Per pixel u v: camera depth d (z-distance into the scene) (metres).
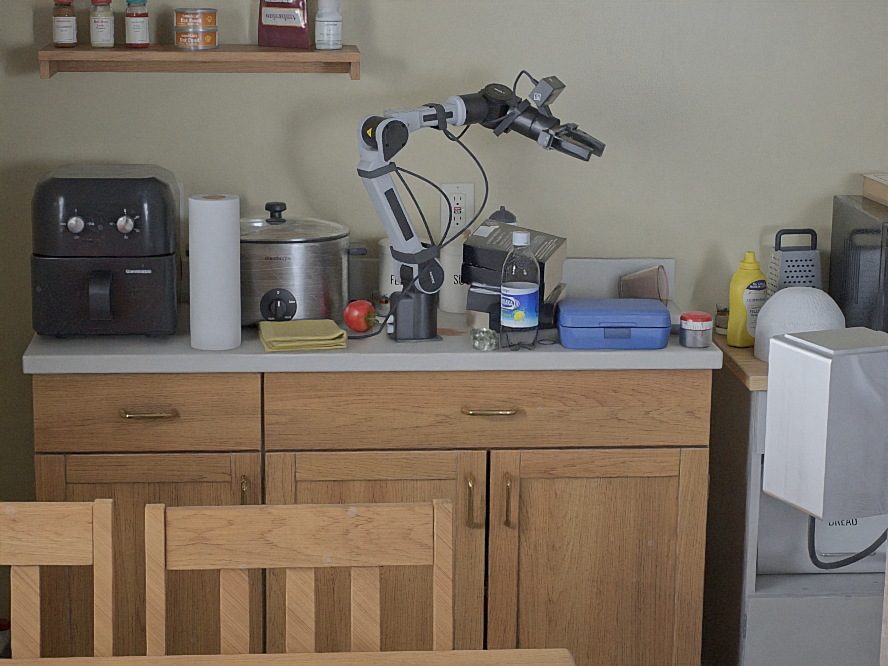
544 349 3.786
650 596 3.910
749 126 4.217
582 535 3.873
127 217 3.714
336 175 4.169
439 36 4.126
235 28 4.090
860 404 1.886
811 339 1.921
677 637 3.925
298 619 2.789
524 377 3.790
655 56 4.170
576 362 3.770
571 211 4.225
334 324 3.867
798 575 4.094
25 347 4.193
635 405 3.819
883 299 3.859
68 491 3.773
